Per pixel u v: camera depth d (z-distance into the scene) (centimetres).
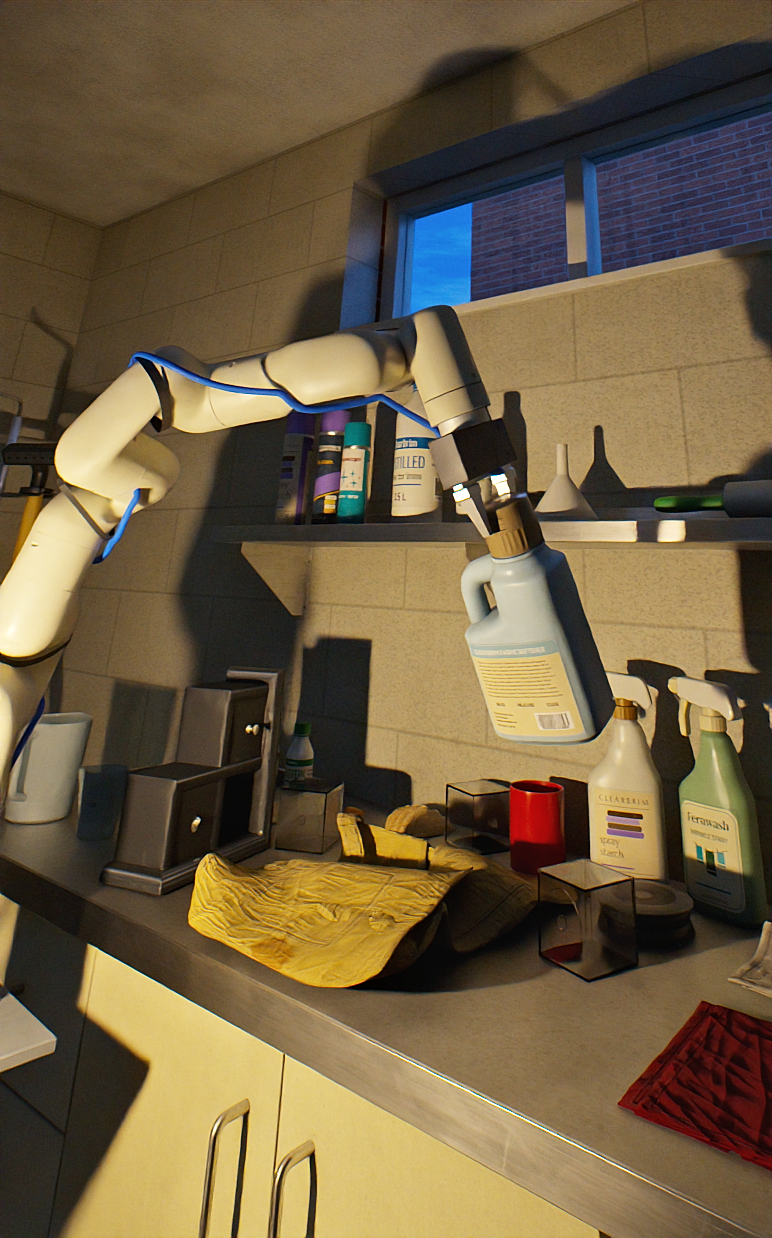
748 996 79.4
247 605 180.7
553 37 184.7
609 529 111.5
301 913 86.1
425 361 90.6
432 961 84.3
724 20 156.6
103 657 206.4
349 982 74.2
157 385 92.3
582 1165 57.1
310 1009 74.4
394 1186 67.0
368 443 158.7
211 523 198.7
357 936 80.7
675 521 106.2
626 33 171.2
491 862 96.6
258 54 195.1
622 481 135.7
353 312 200.3
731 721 112.9
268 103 215.4
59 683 214.2
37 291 272.2
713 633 118.5
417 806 130.5
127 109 220.5
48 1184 89.1
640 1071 66.5
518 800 114.1
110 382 254.2
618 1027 73.0
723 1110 61.2
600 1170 56.3
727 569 120.4
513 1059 67.6
